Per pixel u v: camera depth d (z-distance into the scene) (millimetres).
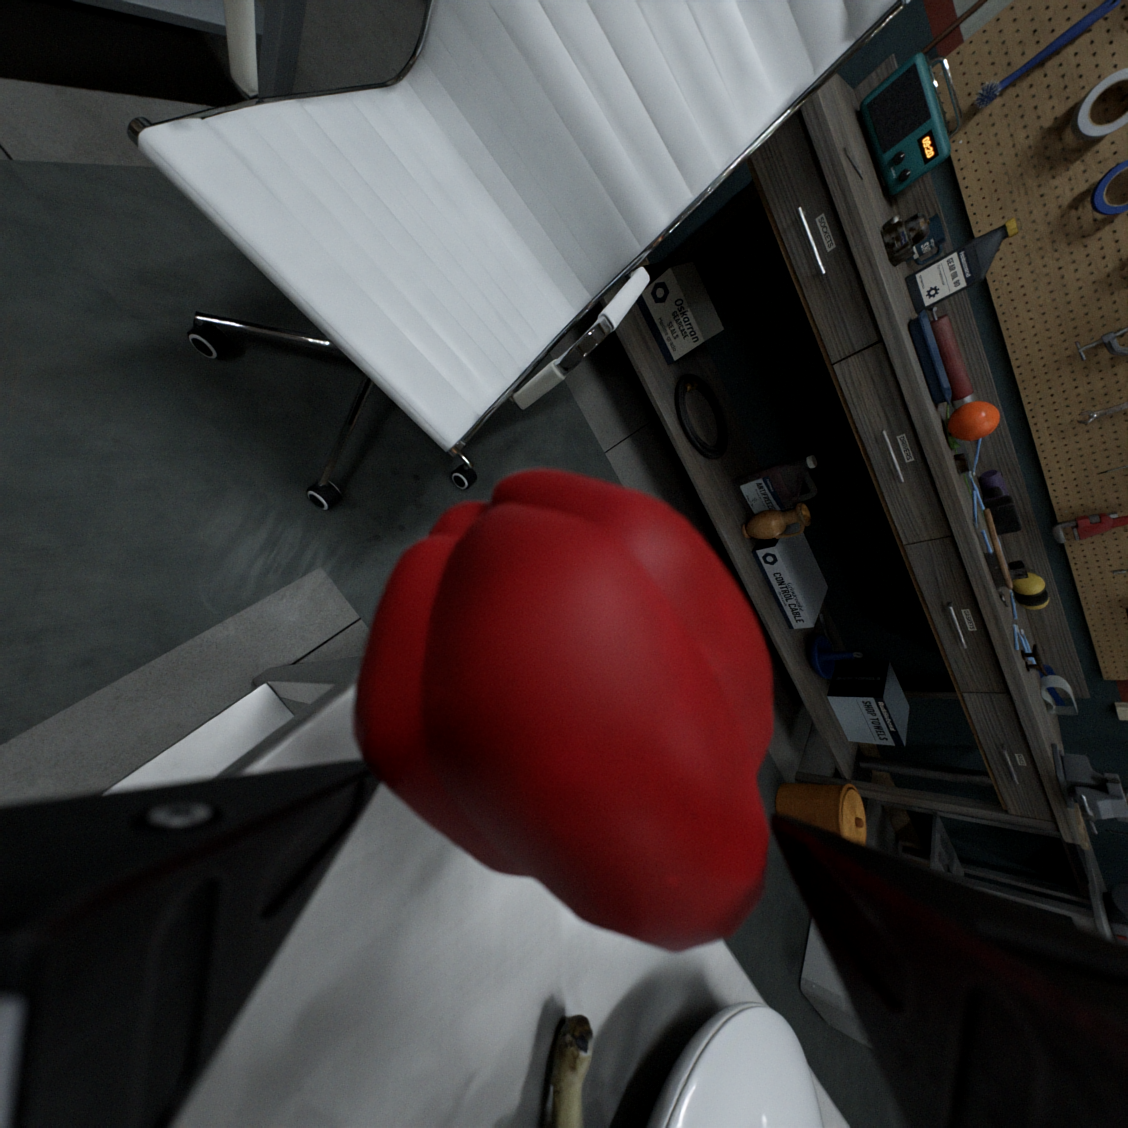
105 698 705
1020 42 1111
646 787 54
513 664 52
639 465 1758
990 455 1552
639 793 54
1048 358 1352
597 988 216
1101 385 1319
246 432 901
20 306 726
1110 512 1453
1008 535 1643
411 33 1403
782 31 595
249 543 868
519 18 617
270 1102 135
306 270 553
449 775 60
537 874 64
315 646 908
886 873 61
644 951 239
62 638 687
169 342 846
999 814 1552
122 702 716
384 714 64
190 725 763
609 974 222
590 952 217
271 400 942
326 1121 142
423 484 1134
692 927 65
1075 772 1350
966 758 2249
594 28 614
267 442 922
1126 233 1157
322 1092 143
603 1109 206
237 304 934
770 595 1809
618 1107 211
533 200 797
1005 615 1272
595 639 53
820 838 74
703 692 61
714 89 637
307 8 1177
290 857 58
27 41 795
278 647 867
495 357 732
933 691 2093
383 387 609
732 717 69
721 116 652
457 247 731
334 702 167
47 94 799
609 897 59
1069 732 1900
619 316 654
